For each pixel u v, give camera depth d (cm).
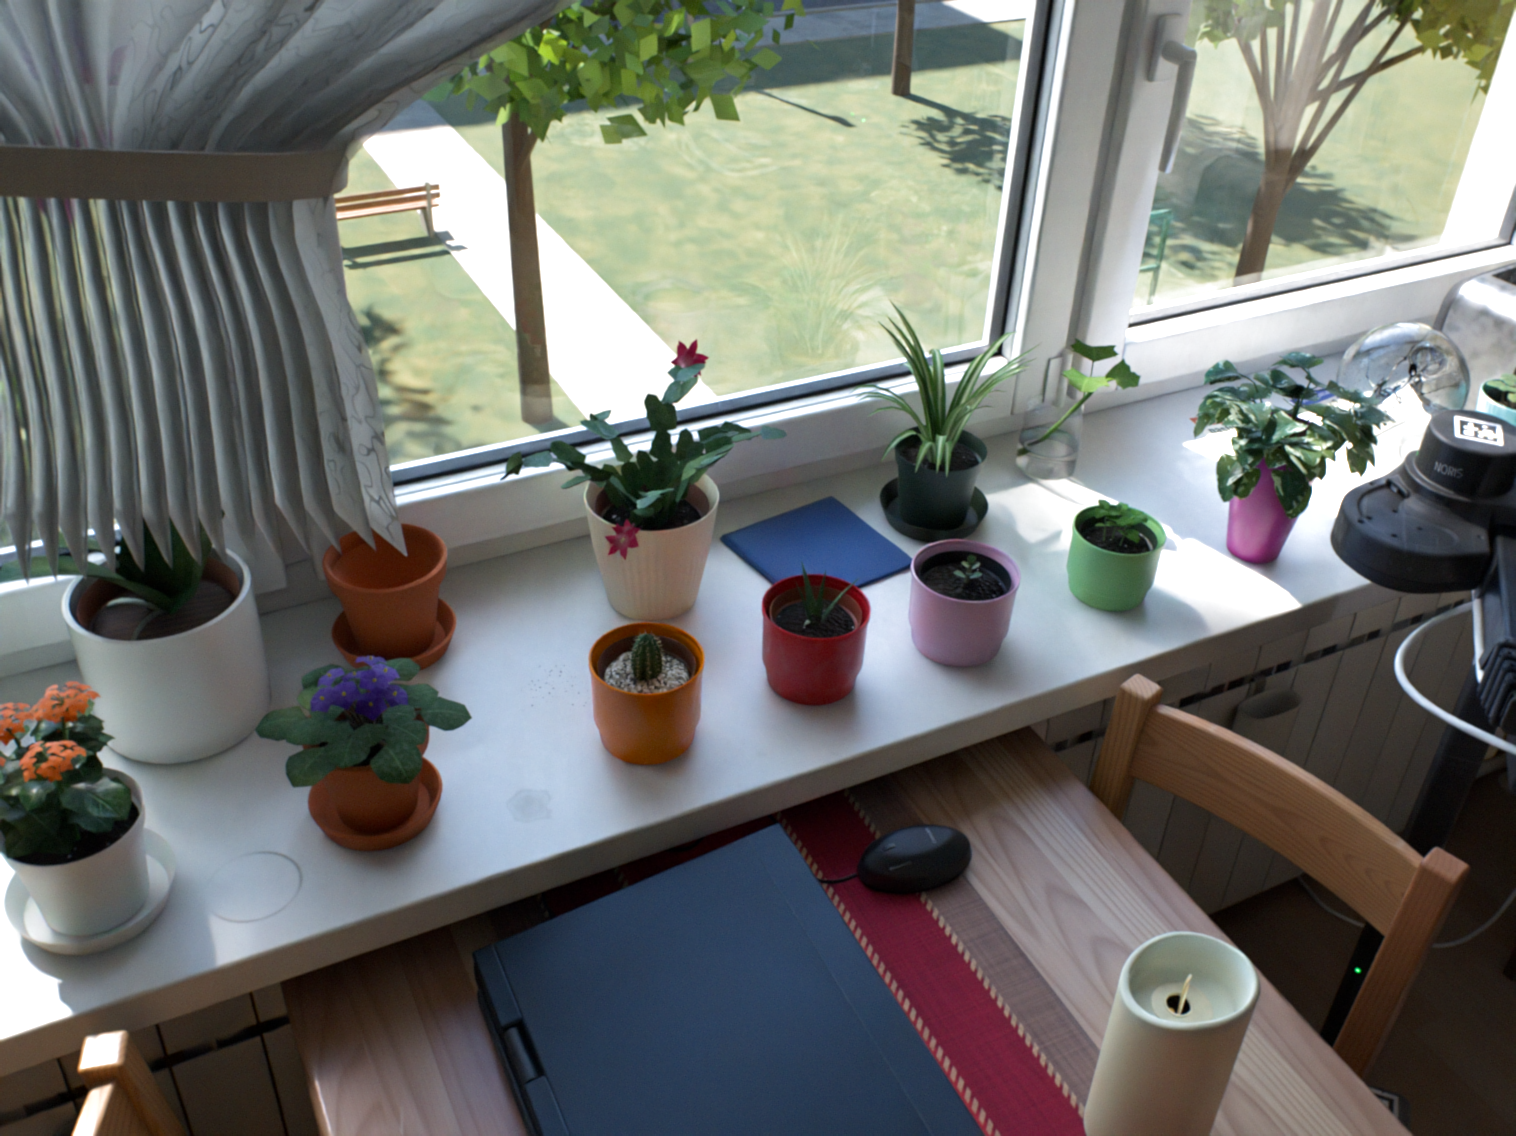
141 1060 101.2
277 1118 139.4
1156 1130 100.3
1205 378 152.4
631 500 135.3
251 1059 133.4
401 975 116.7
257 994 129.5
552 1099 103.5
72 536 76.1
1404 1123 176.7
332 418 79.1
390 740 111.8
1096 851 131.0
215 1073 132.2
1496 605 119.8
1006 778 138.4
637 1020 107.9
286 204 70.9
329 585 130.9
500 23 70.5
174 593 120.9
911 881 124.9
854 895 125.4
